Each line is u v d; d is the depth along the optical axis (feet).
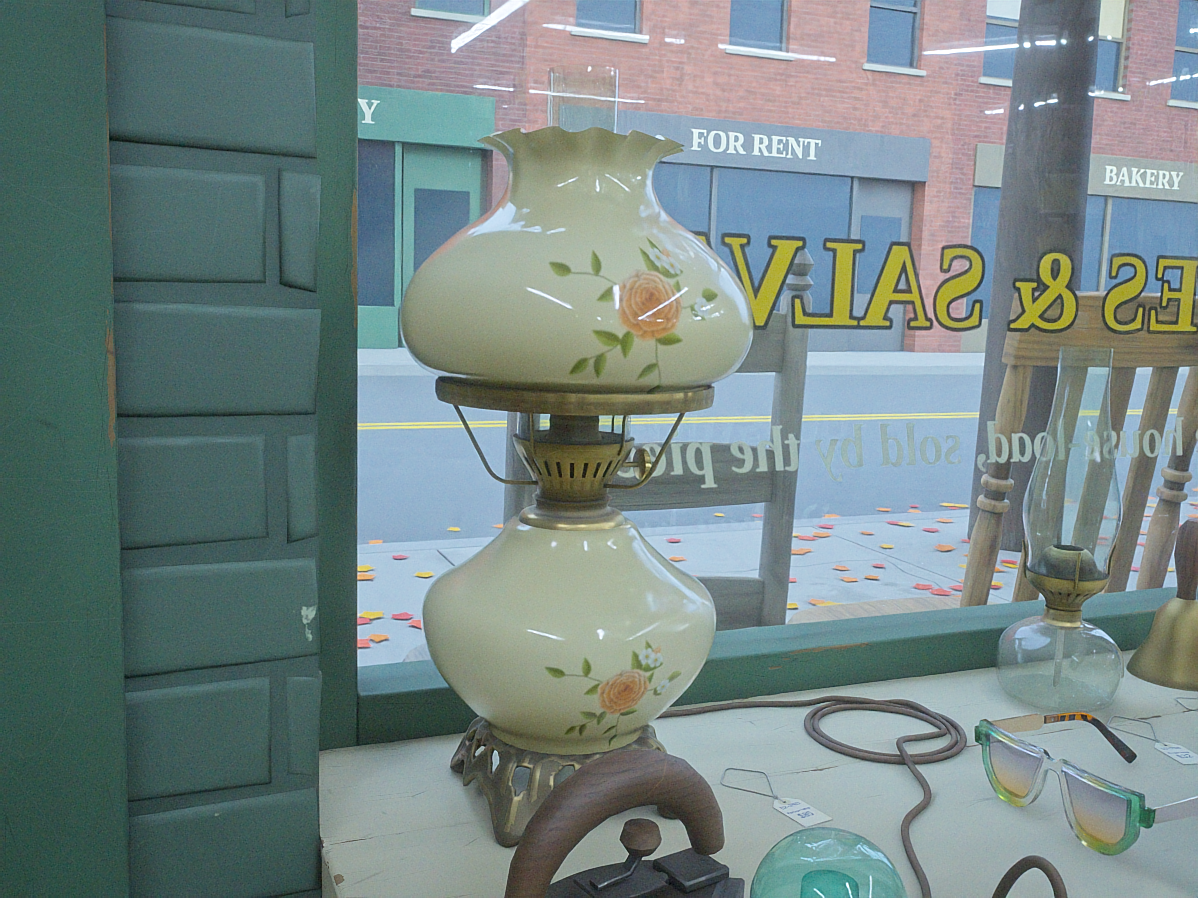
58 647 2.037
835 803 2.586
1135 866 2.339
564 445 2.363
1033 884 2.255
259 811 2.281
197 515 2.158
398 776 2.659
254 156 2.114
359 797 2.545
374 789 2.587
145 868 2.211
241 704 2.237
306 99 2.125
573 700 2.256
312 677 2.293
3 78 1.883
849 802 2.593
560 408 2.185
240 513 2.188
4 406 1.951
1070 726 3.097
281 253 2.151
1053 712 3.198
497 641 2.251
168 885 2.233
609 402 2.189
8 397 1.951
